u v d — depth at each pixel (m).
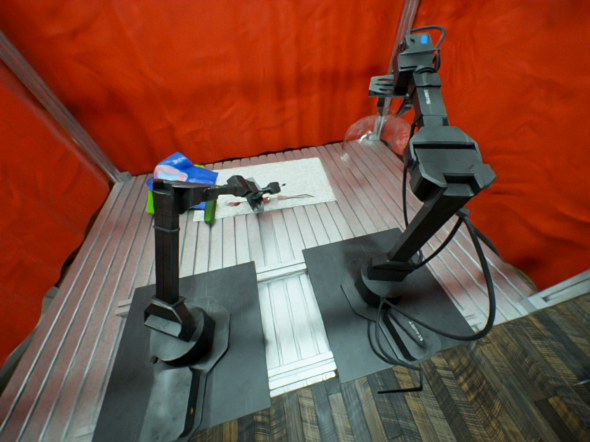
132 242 0.842
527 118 0.604
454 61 0.776
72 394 0.529
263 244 0.824
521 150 0.627
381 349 0.489
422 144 0.333
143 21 0.752
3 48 0.679
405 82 0.419
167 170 0.981
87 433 0.454
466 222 0.308
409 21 0.893
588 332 1.344
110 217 0.934
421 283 0.640
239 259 0.770
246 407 0.467
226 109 1.020
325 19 0.861
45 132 0.795
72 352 0.591
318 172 1.093
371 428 1.092
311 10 0.835
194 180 0.966
